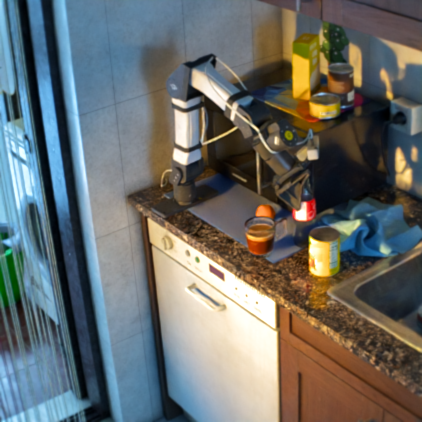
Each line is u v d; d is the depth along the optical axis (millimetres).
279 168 2259
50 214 2844
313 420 2343
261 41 2794
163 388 3055
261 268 2296
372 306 2259
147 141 2671
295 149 2386
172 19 2563
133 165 2673
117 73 2519
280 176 2274
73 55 2412
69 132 2580
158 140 2695
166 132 2702
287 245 2382
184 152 2484
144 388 3043
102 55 2467
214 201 2618
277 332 2347
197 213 2559
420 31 1910
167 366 2981
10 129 3350
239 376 2593
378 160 2561
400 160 2590
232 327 2528
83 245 2776
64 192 2679
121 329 2881
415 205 2535
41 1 2383
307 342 2238
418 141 2502
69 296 3009
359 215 2453
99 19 2418
